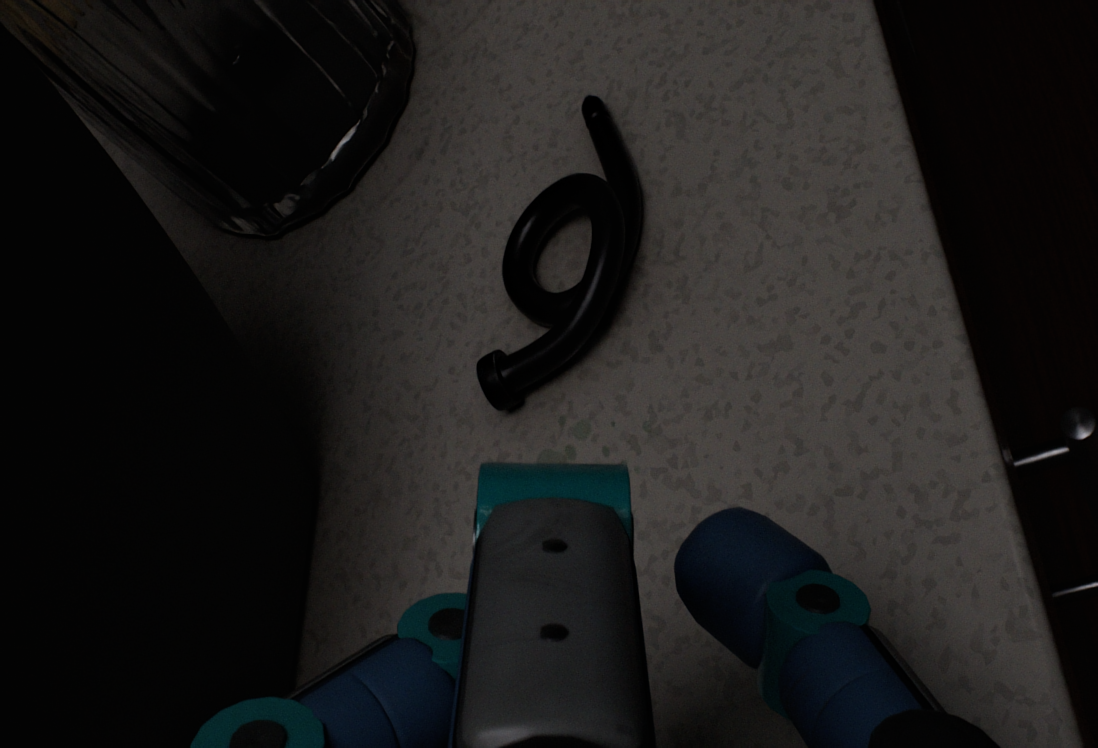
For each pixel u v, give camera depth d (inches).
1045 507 33.24
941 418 8.69
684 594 6.65
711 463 9.47
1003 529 8.18
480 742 3.26
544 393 10.54
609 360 10.33
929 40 50.77
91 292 8.15
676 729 8.78
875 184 9.69
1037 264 44.71
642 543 9.50
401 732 5.44
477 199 11.85
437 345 11.38
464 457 10.71
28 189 7.65
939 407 8.73
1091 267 43.66
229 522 9.67
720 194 10.42
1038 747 7.57
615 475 4.57
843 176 9.87
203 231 13.84
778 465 9.18
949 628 8.11
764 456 9.27
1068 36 47.63
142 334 8.66
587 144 11.41
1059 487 41.30
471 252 11.62
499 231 11.54
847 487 8.84
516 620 3.68
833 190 9.87
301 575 10.89
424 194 12.26
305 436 11.79
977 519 8.29
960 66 49.55
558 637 3.57
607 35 11.83
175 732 8.76
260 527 10.16
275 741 5.12
